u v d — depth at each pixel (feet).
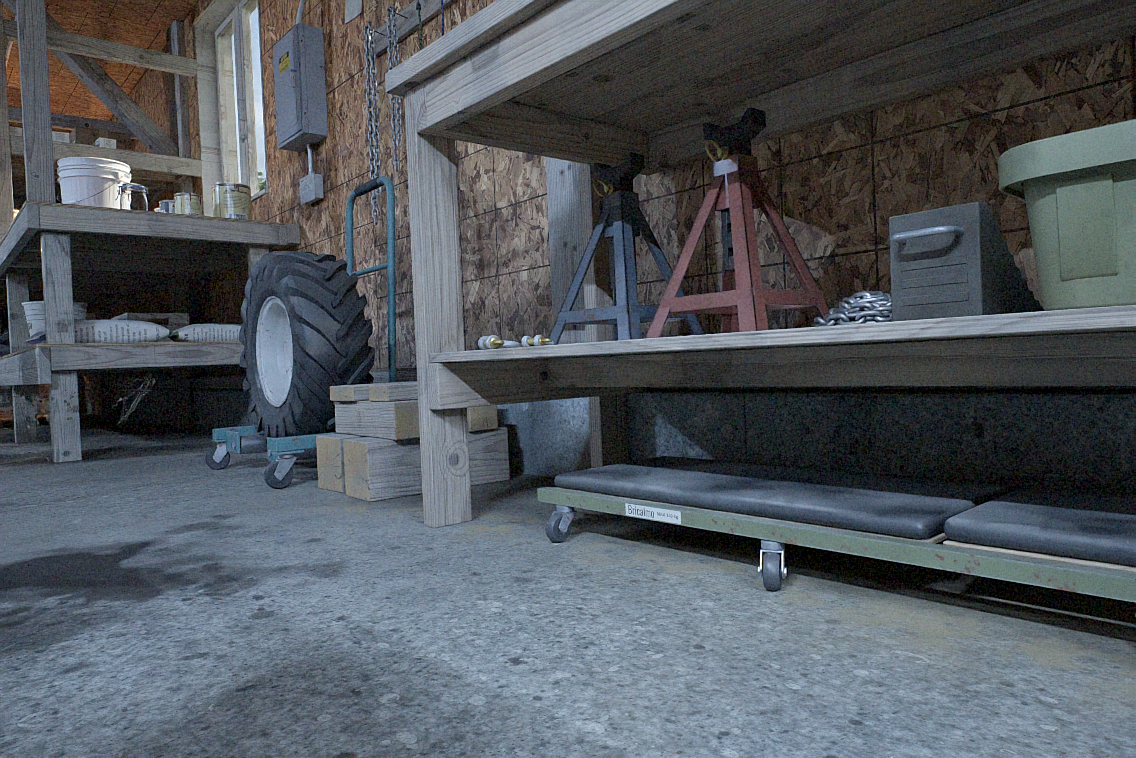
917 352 3.285
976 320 2.302
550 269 7.152
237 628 3.037
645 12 3.238
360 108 9.928
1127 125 2.127
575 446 6.401
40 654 2.840
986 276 2.918
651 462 4.766
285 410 7.318
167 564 4.129
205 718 2.249
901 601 3.019
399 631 2.922
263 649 2.793
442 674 2.496
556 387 5.257
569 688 2.348
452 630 2.908
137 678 2.572
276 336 8.092
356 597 3.383
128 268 13.429
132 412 19.174
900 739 1.958
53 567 4.172
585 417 6.290
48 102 9.530
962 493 3.351
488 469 6.463
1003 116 4.175
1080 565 2.463
